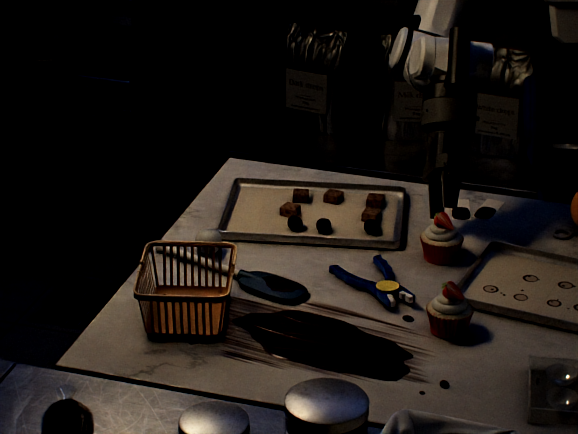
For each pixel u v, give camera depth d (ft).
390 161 14.701
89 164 16.151
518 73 14.422
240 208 8.554
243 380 7.006
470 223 8.444
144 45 14.586
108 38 14.669
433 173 8.079
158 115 14.893
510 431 5.833
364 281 7.757
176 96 15.145
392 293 7.666
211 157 16.336
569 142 15.139
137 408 6.795
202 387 6.951
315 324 7.438
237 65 16.863
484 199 8.715
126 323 7.452
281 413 6.769
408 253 8.123
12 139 13.469
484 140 14.780
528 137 9.786
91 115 15.068
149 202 15.352
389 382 7.001
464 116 8.059
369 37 16.627
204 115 16.035
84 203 15.320
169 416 6.741
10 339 12.981
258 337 7.331
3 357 12.724
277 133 15.278
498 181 14.319
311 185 8.783
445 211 8.574
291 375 7.047
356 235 8.272
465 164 7.968
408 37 8.974
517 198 8.730
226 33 14.367
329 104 15.103
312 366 7.115
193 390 6.942
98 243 14.555
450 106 8.055
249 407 6.809
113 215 15.086
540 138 15.221
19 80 13.232
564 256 7.990
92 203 15.321
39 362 12.659
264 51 17.074
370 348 7.254
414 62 8.329
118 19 14.546
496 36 16.192
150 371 7.067
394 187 8.732
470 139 14.838
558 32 9.289
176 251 8.028
